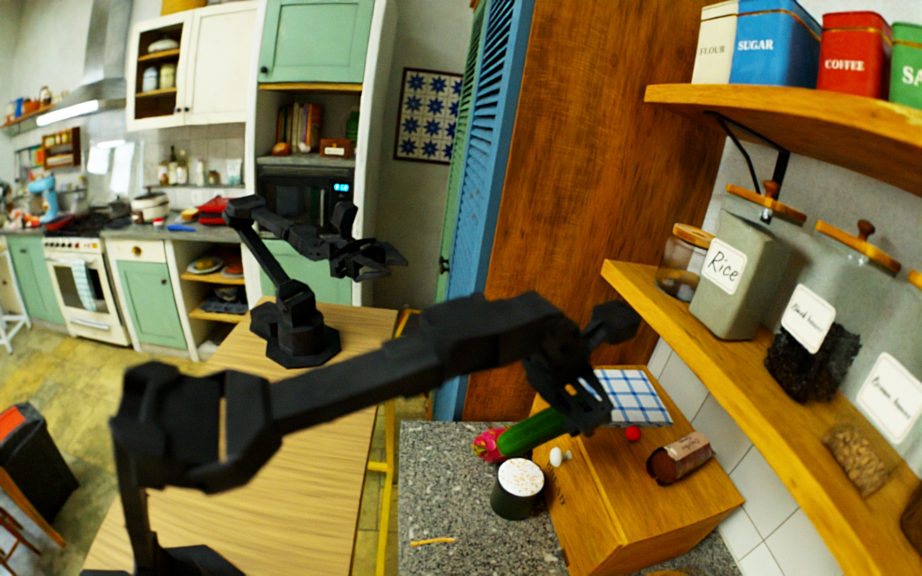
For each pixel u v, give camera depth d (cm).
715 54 41.3
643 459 51.1
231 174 185.7
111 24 105.3
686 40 49.4
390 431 134.1
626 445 53.8
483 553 51.9
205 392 22.1
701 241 48.8
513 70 50.6
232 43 131.6
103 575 20.5
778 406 30.2
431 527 55.2
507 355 29.9
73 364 143.5
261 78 126.9
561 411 36.3
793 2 23.7
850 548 13.7
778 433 26.2
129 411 16.7
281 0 111.4
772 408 29.8
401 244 231.6
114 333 164.7
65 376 132.2
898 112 12.9
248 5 123.2
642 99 54.4
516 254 65.2
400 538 52.2
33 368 120.1
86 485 87.7
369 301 223.7
